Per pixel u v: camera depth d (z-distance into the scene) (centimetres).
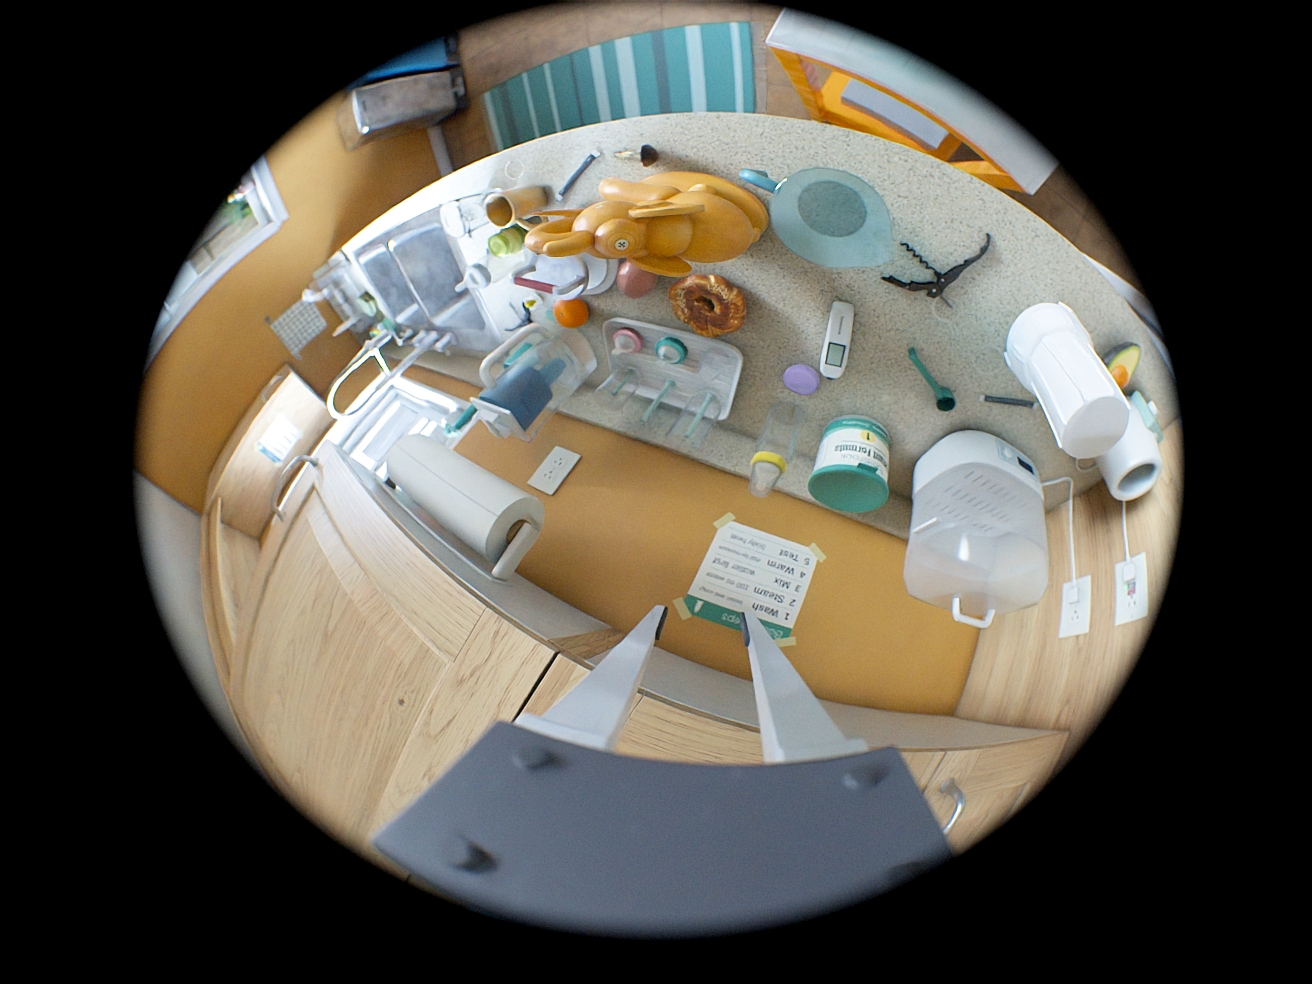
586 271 36.7
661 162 22.5
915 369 32.3
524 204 28.7
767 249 29.3
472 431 72.6
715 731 15.3
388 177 56.8
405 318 89.0
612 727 6.1
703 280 35.1
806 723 5.9
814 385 43.3
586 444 68.1
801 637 44.4
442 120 44.5
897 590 46.3
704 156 20.3
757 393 53.1
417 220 38.4
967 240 14.0
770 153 17.3
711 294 36.4
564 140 21.0
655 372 59.6
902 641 40.4
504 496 34.4
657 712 16.5
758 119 13.6
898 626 42.3
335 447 33.5
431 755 12.3
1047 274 8.9
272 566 21.1
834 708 30.2
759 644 11.6
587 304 50.7
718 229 19.2
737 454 62.6
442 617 20.1
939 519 30.9
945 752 9.4
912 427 40.4
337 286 75.7
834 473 42.1
